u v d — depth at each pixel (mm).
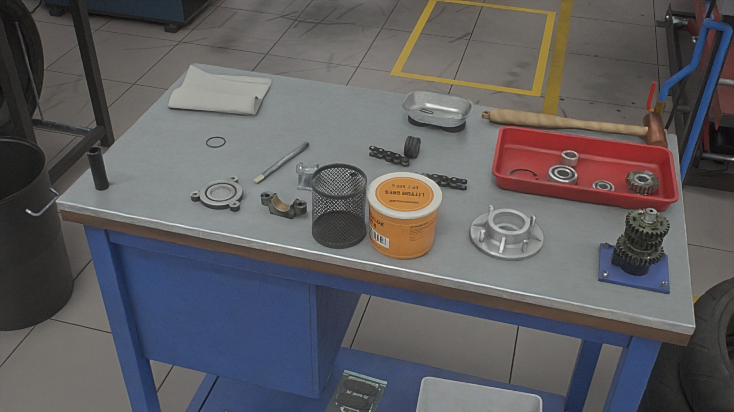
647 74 3521
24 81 2950
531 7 4120
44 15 3923
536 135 1328
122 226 1194
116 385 2037
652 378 1534
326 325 1316
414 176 1121
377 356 1912
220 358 1373
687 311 1029
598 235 1155
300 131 1376
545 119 1381
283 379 1359
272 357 1331
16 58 2930
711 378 1361
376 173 1275
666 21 3940
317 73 3471
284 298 1234
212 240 1158
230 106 1408
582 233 1158
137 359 1416
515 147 1343
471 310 1118
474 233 1140
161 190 1226
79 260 2431
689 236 2583
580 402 1767
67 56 3561
